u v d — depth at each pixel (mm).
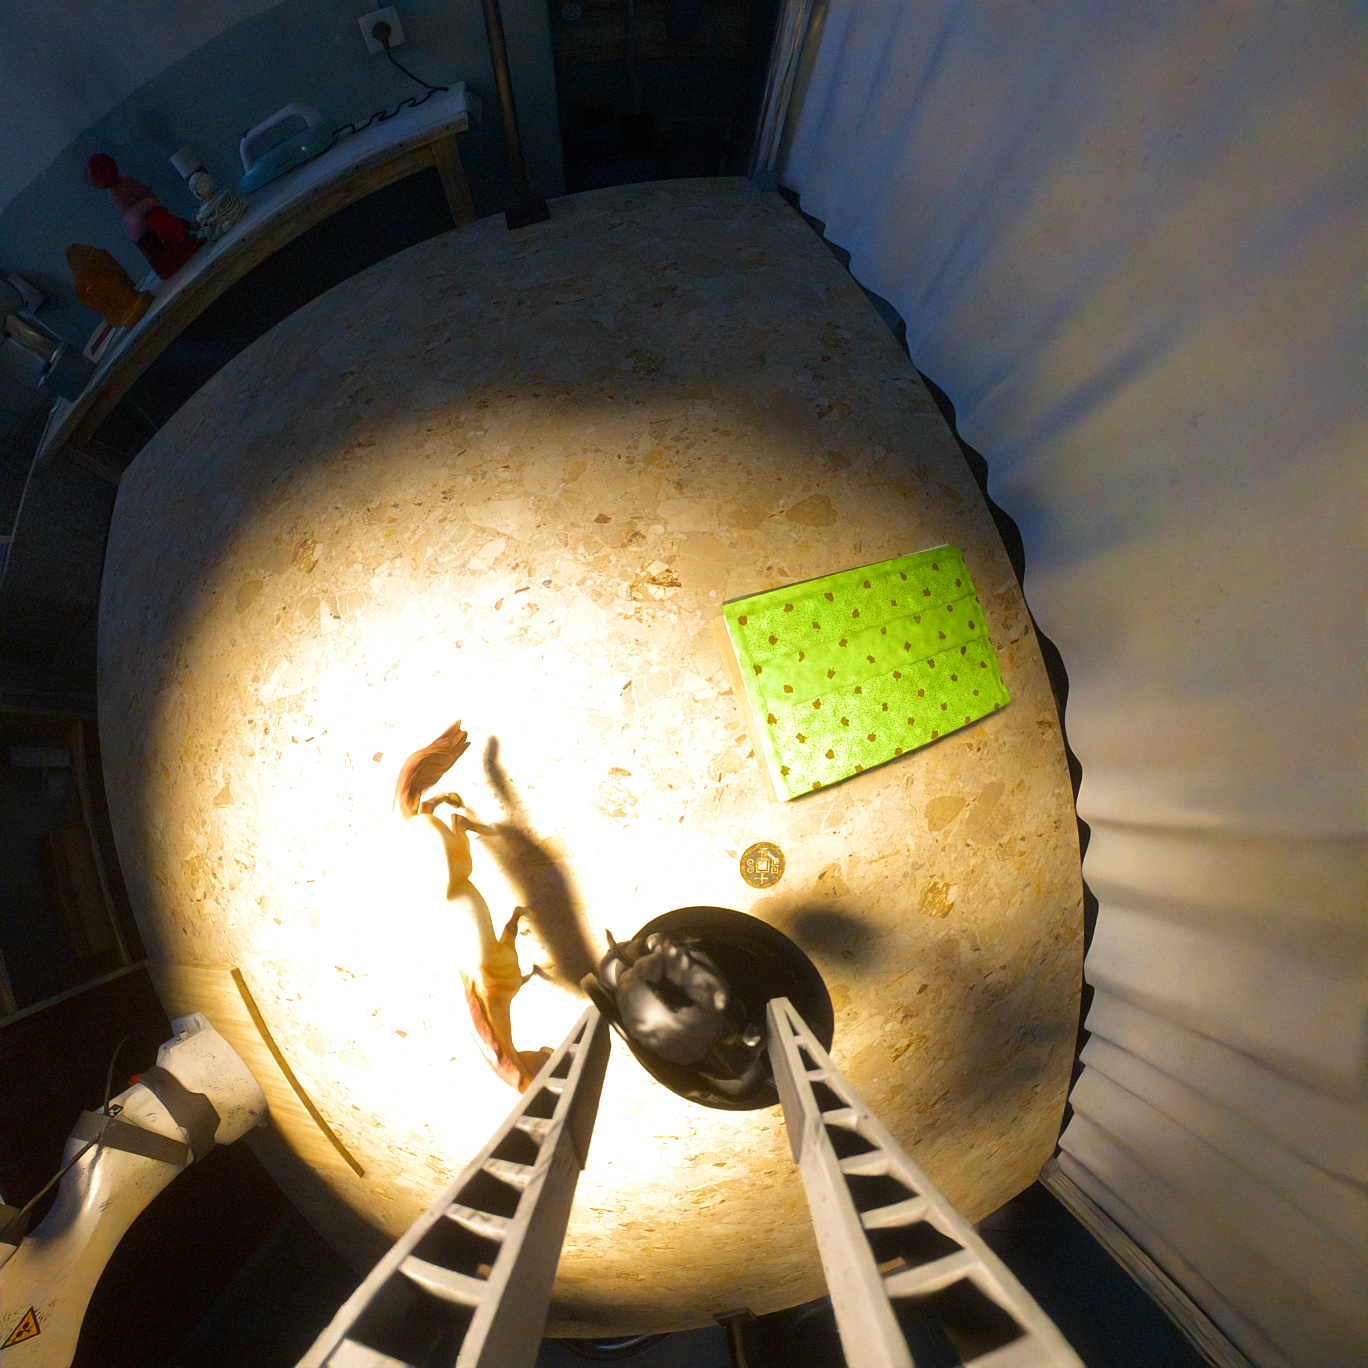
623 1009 75
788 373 404
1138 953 263
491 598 355
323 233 625
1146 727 265
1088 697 348
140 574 325
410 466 367
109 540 322
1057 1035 325
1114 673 316
